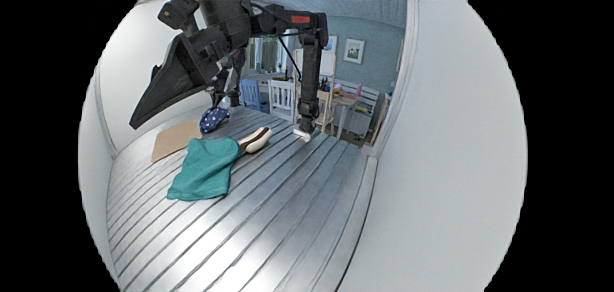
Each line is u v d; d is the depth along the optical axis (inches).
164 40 12.67
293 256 8.64
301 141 21.40
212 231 8.95
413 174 5.91
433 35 4.00
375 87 87.16
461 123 2.47
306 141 21.55
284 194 13.29
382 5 34.56
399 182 7.60
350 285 5.56
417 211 4.07
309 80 16.67
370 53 75.07
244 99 70.59
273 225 10.55
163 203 9.23
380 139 18.04
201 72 3.13
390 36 59.32
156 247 5.51
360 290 4.23
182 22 2.39
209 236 8.53
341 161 18.44
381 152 18.85
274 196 12.95
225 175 13.42
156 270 3.84
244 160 16.54
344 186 14.87
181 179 11.88
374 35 65.23
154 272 3.55
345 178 16.57
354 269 6.80
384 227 6.60
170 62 2.19
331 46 85.94
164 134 19.26
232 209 11.42
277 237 9.75
